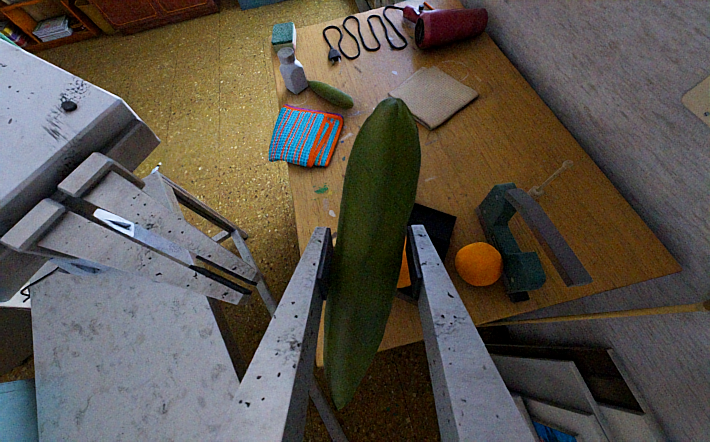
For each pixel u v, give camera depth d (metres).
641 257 0.406
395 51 0.690
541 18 0.541
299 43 0.753
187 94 1.972
